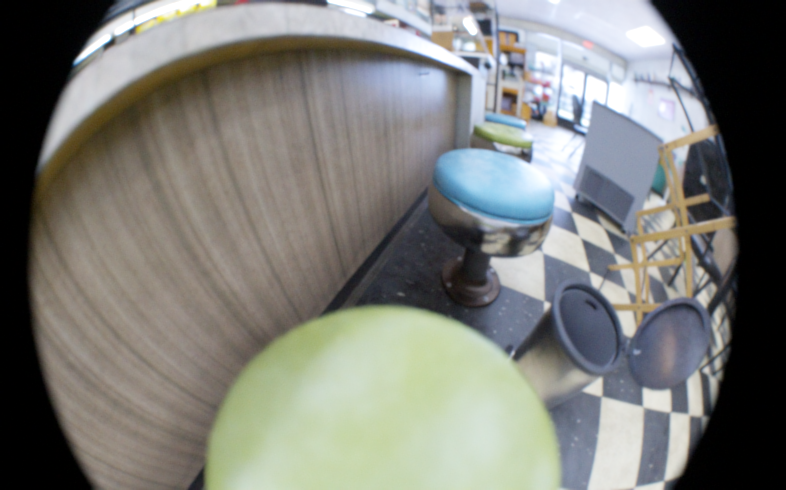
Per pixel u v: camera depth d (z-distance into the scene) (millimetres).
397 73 597
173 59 76
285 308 498
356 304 762
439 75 903
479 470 110
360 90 488
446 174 484
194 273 270
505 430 128
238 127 268
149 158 151
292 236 461
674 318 112
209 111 211
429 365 180
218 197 281
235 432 133
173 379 237
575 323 386
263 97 283
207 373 314
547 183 439
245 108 263
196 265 271
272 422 145
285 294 487
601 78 2586
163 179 183
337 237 611
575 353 246
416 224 1074
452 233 507
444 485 106
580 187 1128
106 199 101
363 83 486
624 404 299
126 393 132
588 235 921
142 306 182
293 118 358
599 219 1037
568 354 258
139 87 74
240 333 386
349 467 122
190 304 270
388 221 873
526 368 386
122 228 136
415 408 155
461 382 165
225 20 96
